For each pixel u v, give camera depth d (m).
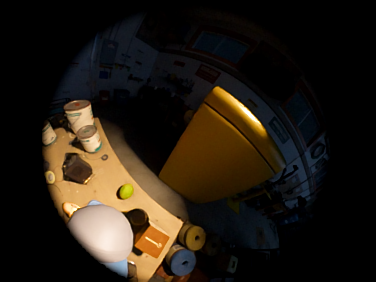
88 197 0.118
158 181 0.977
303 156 0.694
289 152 0.964
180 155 0.609
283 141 1.007
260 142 0.318
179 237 0.449
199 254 0.367
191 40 0.928
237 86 1.149
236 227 0.864
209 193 0.697
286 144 0.977
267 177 0.364
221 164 0.488
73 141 0.154
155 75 1.852
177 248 0.327
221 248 0.457
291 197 1.038
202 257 0.339
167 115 1.634
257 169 0.382
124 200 0.208
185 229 0.495
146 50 1.107
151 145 1.373
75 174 0.096
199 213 0.889
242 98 1.211
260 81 0.850
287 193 1.109
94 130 0.204
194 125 0.448
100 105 1.170
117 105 1.537
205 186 0.666
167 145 1.619
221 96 0.315
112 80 1.129
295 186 0.923
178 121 1.752
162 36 0.844
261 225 1.035
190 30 0.751
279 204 0.956
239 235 0.732
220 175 0.533
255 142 0.332
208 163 0.530
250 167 0.401
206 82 1.405
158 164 1.178
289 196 1.081
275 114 0.951
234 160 0.434
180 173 0.725
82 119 0.177
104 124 0.990
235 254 0.418
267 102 0.943
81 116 0.165
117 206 0.176
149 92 1.583
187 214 0.813
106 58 0.556
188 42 0.983
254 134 0.319
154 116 2.219
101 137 0.302
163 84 1.897
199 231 0.463
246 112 0.302
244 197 1.169
